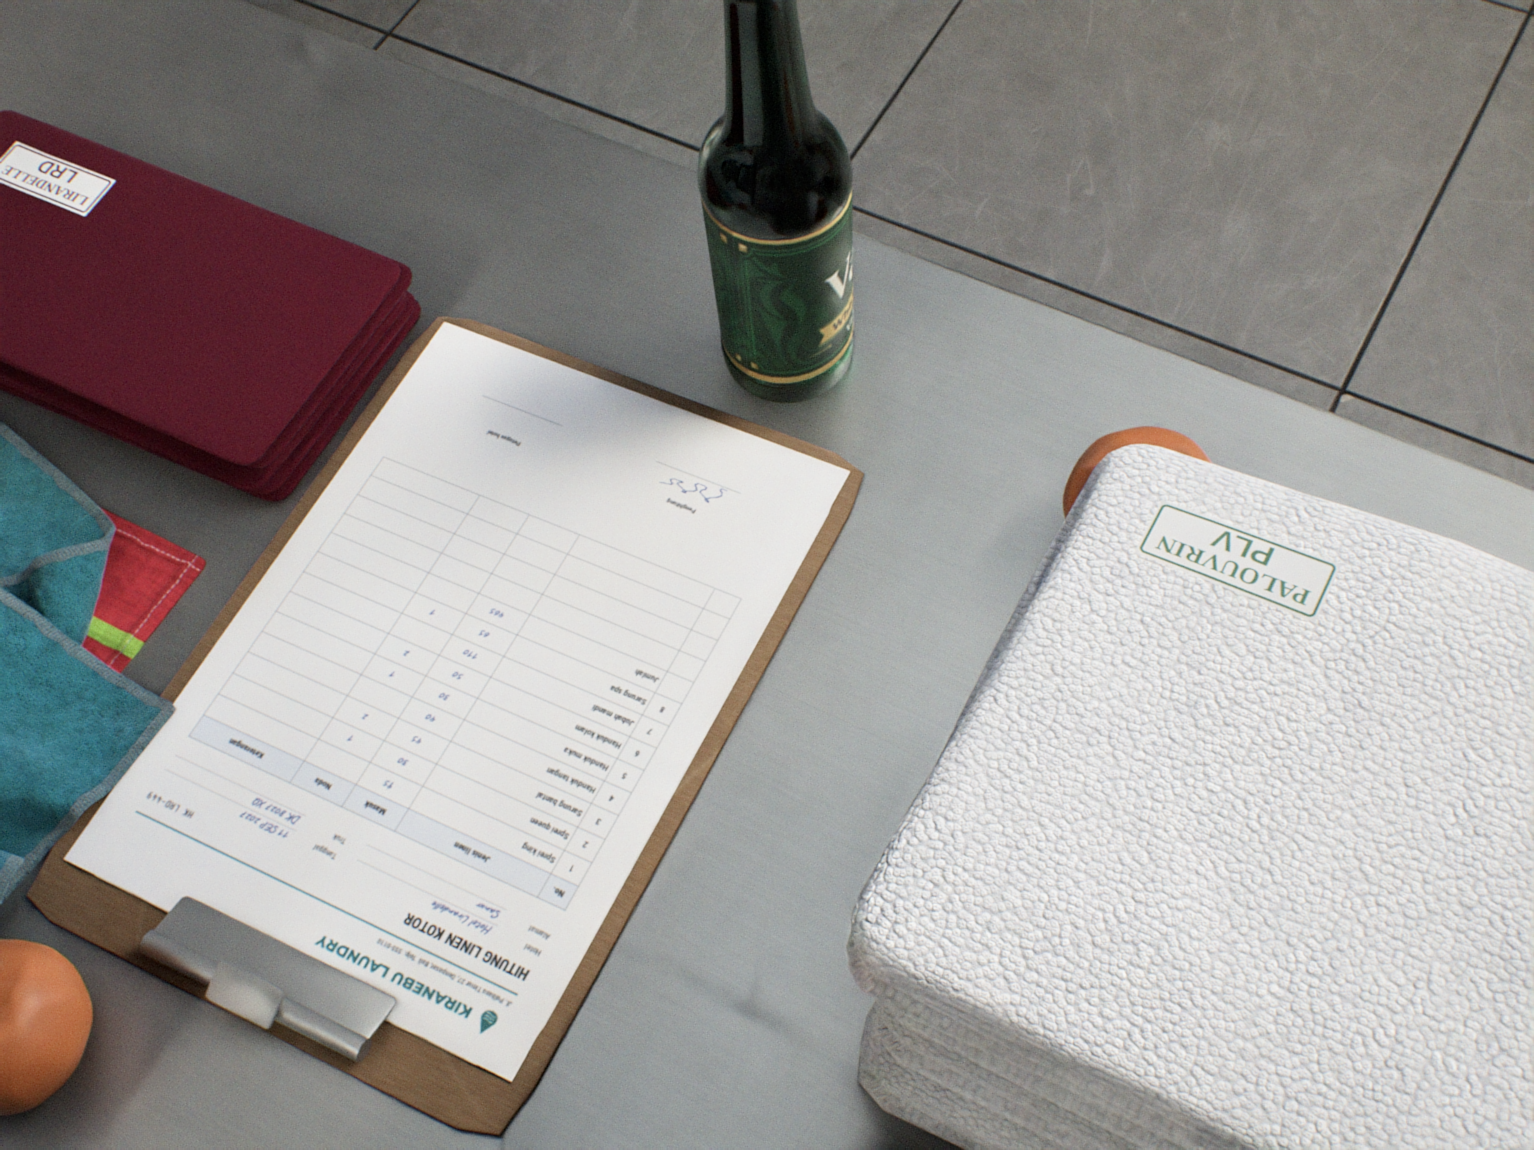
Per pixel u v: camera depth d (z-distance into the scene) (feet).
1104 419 2.738
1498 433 6.198
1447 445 6.186
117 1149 2.295
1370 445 2.683
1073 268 6.677
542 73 7.358
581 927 2.383
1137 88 7.094
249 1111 2.307
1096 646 1.938
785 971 2.349
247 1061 2.339
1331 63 7.088
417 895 2.421
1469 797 1.832
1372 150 6.856
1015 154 6.970
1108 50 7.205
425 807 2.484
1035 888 1.805
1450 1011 1.729
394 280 2.833
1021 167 6.936
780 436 2.752
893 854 1.836
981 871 1.816
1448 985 1.742
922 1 7.412
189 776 2.533
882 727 2.511
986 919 1.793
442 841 2.457
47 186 2.974
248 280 2.847
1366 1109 1.688
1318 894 1.794
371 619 2.638
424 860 2.446
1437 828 1.819
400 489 2.748
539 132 3.110
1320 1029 1.729
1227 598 1.955
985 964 1.774
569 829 2.453
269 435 2.700
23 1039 2.211
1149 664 1.922
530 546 2.681
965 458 2.721
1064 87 7.124
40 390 2.827
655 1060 2.303
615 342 2.875
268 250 2.875
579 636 2.600
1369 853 1.811
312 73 3.219
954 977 1.772
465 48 7.459
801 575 2.629
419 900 2.418
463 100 3.161
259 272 2.854
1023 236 6.768
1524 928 1.764
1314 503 2.016
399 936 2.395
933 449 2.733
